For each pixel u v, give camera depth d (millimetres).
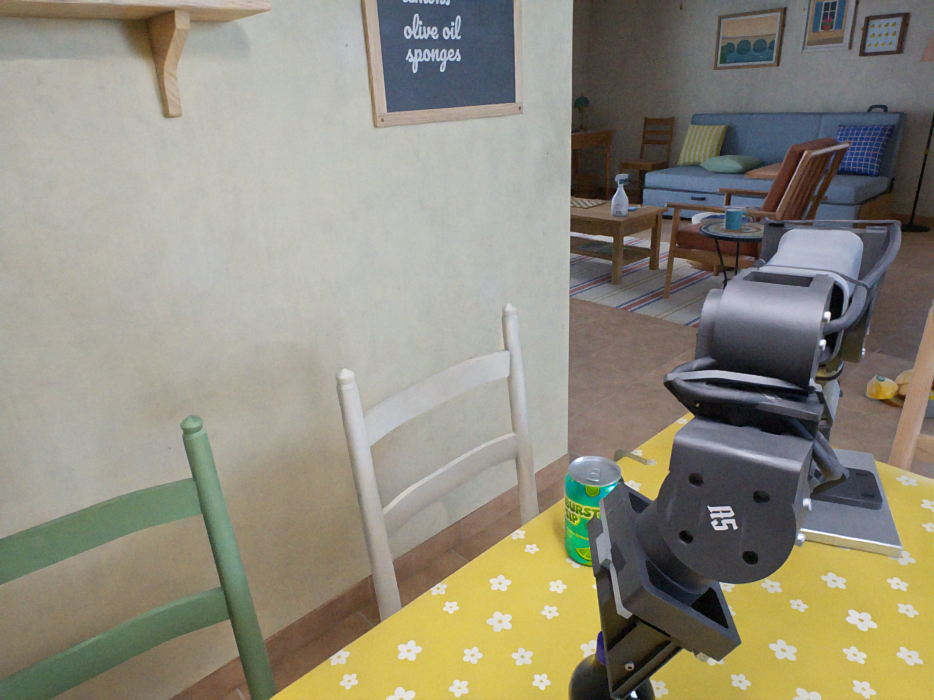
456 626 658
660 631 370
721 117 6126
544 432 2061
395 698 584
